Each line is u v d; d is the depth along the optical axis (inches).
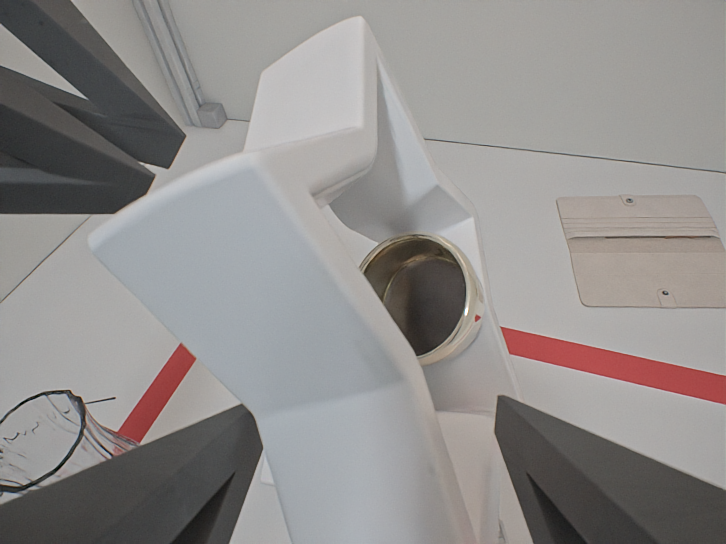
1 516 2.17
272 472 3.62
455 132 31.21
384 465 3.21
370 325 2.92
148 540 2.41
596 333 20.80
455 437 4.36
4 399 22.17
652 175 27.26
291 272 2.71
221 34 32.12
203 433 3.25
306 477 3.48
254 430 3.87
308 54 4.91
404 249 5.84
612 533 2.28
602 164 28.44
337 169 3.15
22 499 2.32
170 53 32.86
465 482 3.88
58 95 4.56
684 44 22.95
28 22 4.05
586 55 24.96
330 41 4.82
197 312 3.03
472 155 30.55
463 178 29.09
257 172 2.38
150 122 4.48
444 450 3.28
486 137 30.66
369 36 4.82
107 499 2.36
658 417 18.02
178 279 2.87
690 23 22.23
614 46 24.16
